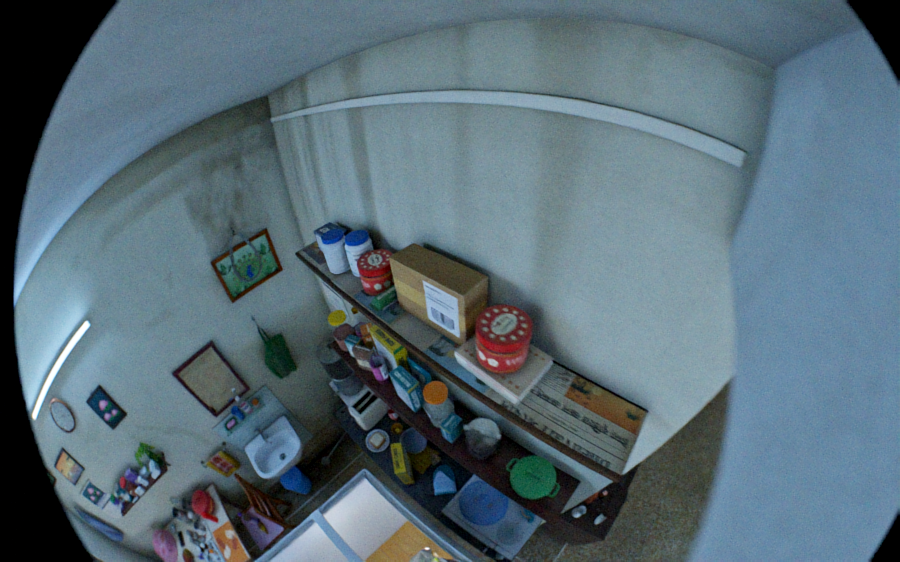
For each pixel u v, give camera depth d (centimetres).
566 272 56.9
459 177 60.8
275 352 173.6
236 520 160.8
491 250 66.8
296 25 20.7
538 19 31.6
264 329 160.8
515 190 54.1
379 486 80.6
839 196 6.4
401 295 82.4
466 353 69.1
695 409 51.0
